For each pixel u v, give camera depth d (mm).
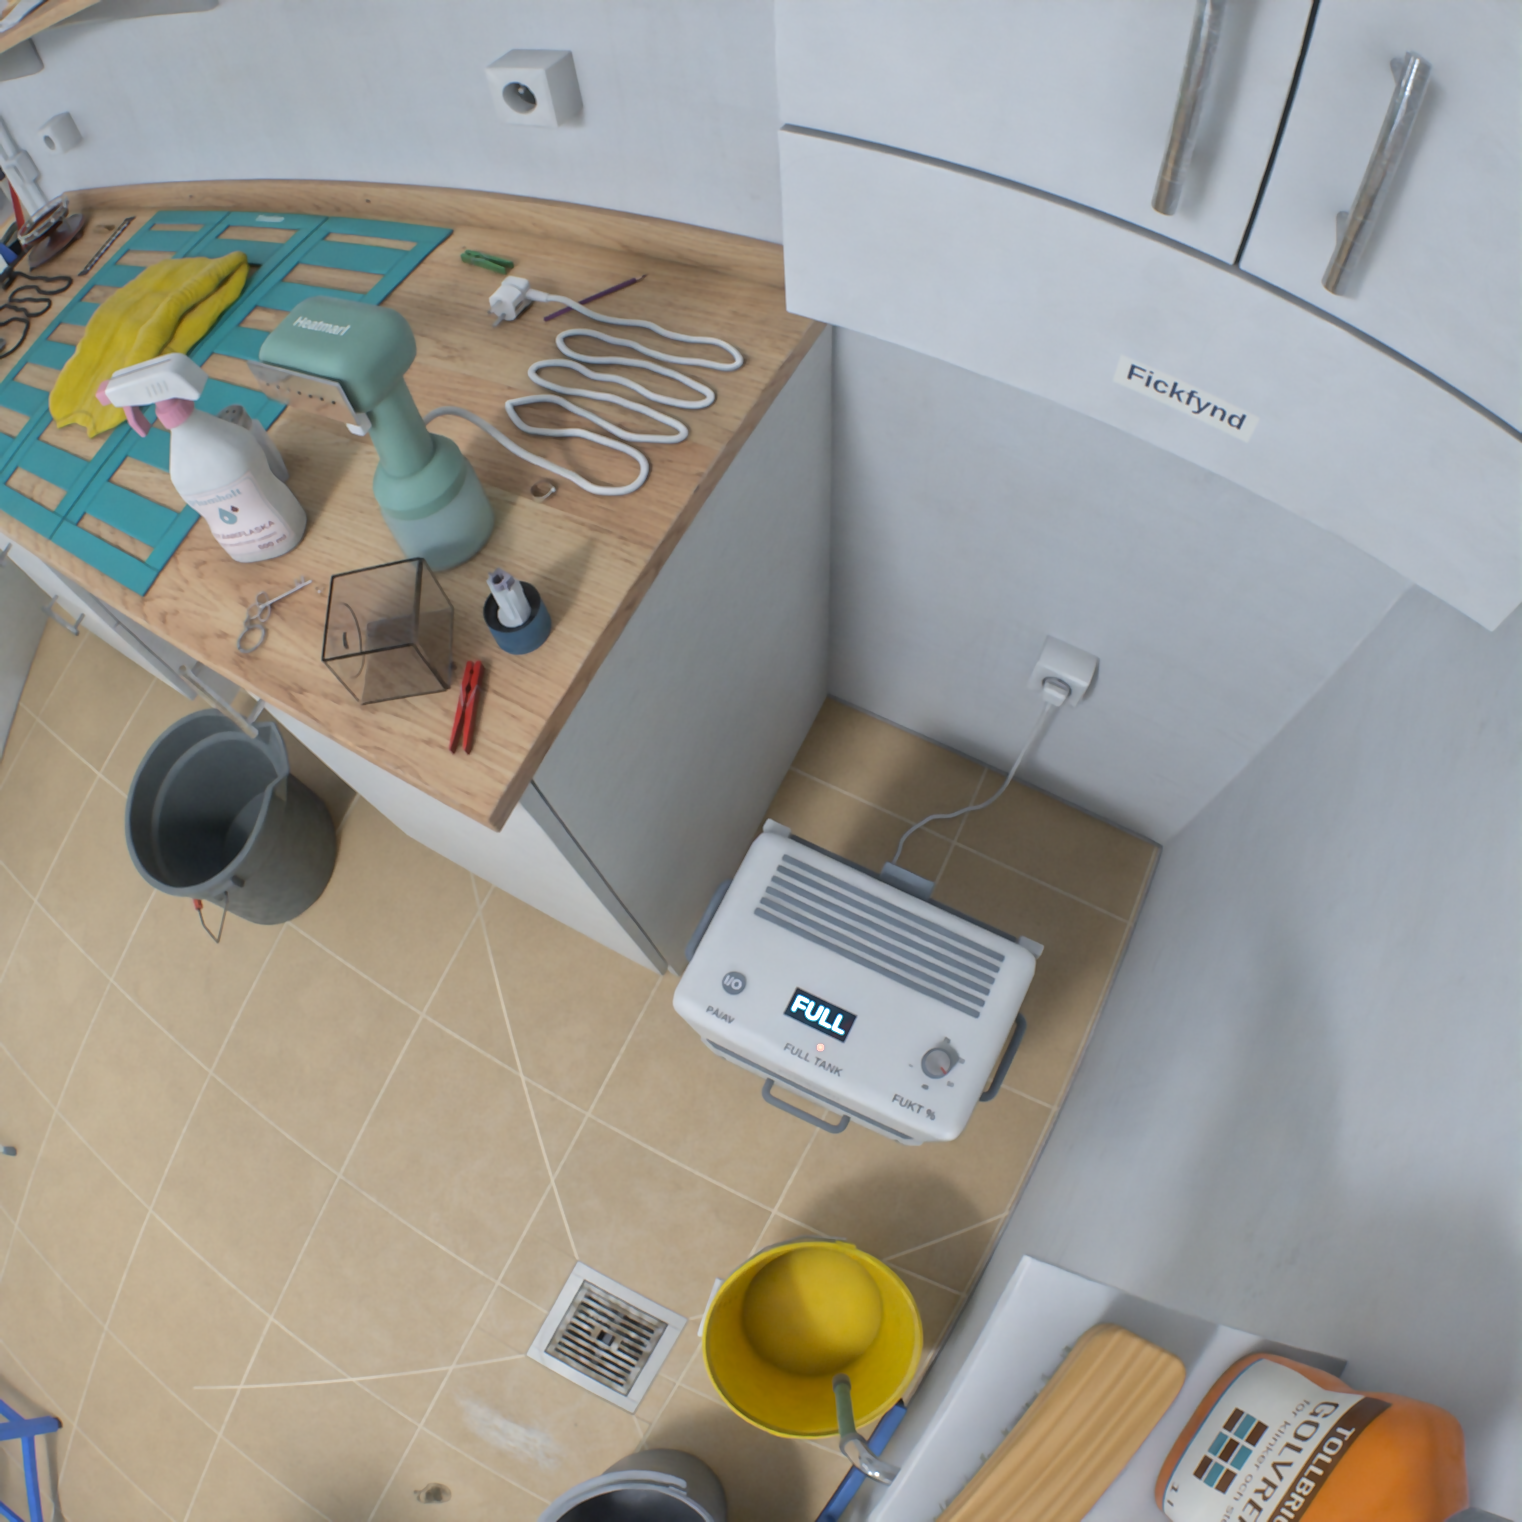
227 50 763
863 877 1027
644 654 834
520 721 711
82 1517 1106
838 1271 1345
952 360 529
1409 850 606
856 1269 1344
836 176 439
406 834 1652
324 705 729
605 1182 1419
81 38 744
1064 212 393
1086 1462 330
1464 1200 345
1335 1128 540
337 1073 1500
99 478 860
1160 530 928
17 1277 1333
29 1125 1464
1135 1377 344
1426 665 679
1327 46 230
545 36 671
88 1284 1340
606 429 807
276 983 1563
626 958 1552
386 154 898
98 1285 1341
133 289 938
